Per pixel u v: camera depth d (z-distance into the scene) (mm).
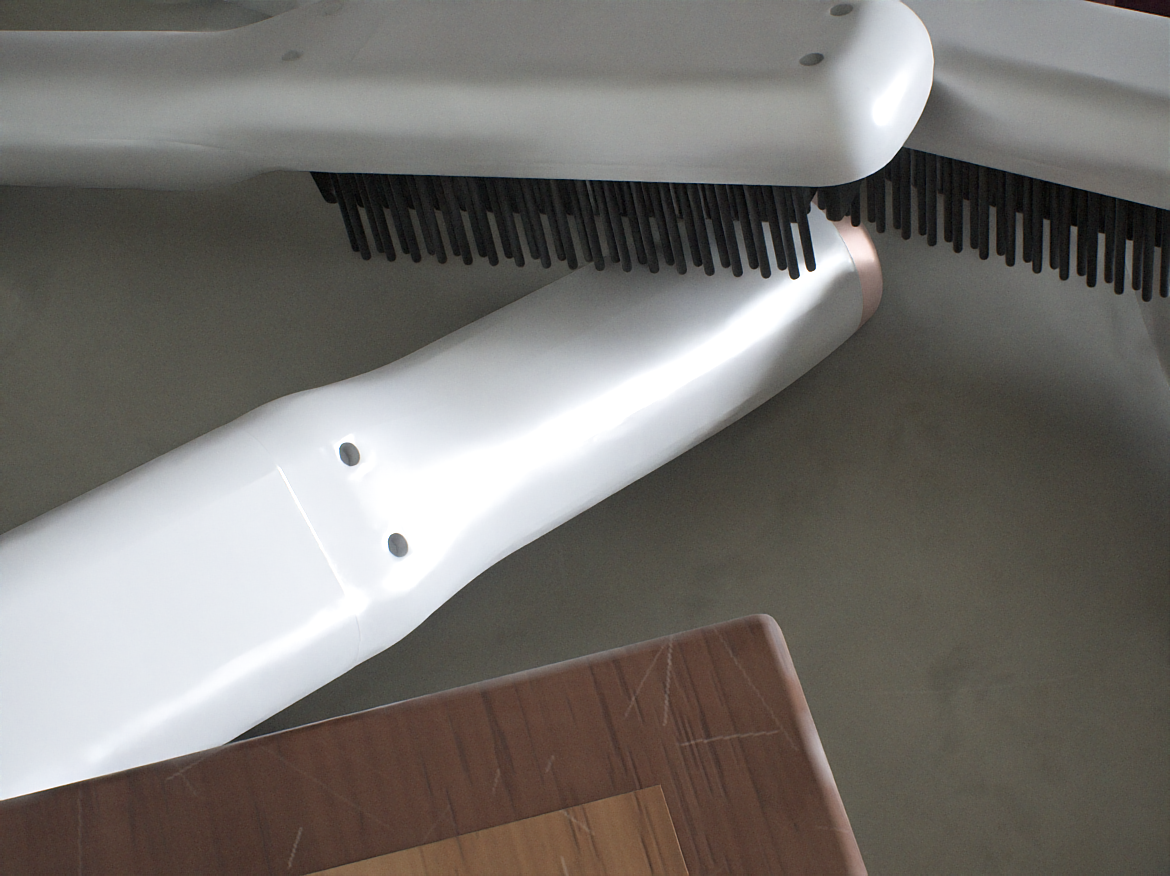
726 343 500
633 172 470
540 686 364
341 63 492
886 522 516
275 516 430
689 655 367
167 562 416
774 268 512
